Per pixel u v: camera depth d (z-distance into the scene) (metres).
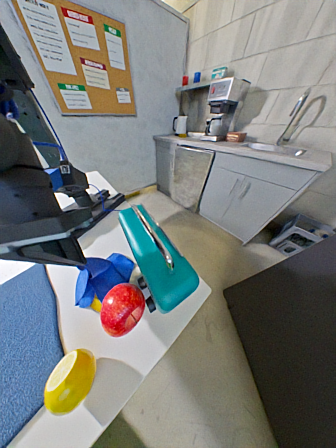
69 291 0.276
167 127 1.606
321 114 0.783
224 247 1.197
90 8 0.719
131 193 1.937
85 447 0.138
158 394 0.544
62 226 0.108
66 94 0.872
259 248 1.186
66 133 1.008
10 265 0.324
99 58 0.871
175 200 1.785
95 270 0.227
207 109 1.347
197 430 0.473
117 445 0.448
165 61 1.158
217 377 0.581
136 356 0.198
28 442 0.139
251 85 0.985
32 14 0.618
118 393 0.170
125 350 0.204
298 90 0.812
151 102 1.298
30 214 0.107
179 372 0.595
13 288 0.275
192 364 0.616
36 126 0.248
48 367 0.185
